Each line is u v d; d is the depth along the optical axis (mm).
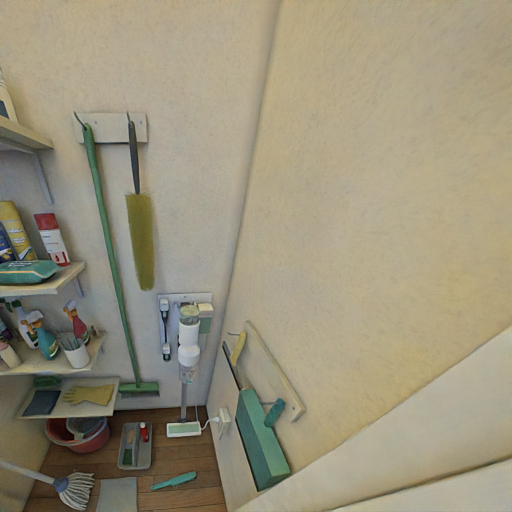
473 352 90
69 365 756
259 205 535
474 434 90
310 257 356
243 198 629
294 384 421
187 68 437
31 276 514
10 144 416
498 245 142
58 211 614
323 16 279
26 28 379
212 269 788
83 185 575
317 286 343
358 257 262
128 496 1010
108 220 645
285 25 367
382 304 234
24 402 1023
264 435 480
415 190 192
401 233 209
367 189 242
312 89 316
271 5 382
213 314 937
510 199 134
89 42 400
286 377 450
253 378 633
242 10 385
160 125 501
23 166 531
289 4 350
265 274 528
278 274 465
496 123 137
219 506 990
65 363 765
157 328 968
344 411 295
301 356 395
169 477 1103
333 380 315
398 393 219
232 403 856
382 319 235
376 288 241
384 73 209
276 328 487
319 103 305
